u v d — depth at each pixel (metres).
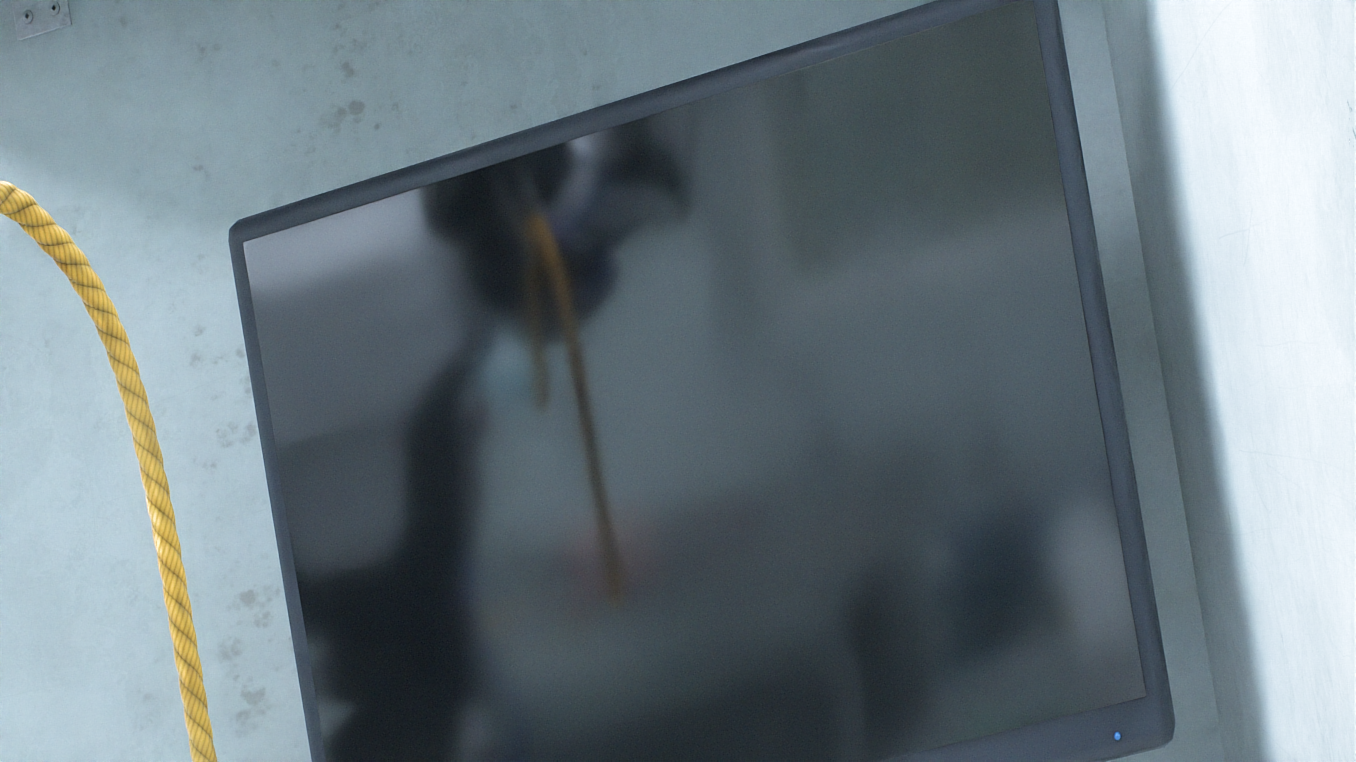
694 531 1.305
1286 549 1.132
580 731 1.322
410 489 1.340
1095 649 1.260
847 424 1.286
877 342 1.281
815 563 1.291
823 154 1.285
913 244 1.275
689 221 1.301
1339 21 0.851
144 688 1.517
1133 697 1.257
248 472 1.512
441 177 1.333
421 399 1.337
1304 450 1.047
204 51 1.513
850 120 1.281
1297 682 1.161
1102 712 1.261
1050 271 1.260
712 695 1.305
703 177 1.299
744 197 1.295
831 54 1.284
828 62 1.283
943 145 1.271
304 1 1.508
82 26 1.519
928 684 1.280
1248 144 1.061
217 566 1.513
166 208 1.515
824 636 1.291
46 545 1.522
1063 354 1.260
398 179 1.339
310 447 1.352
